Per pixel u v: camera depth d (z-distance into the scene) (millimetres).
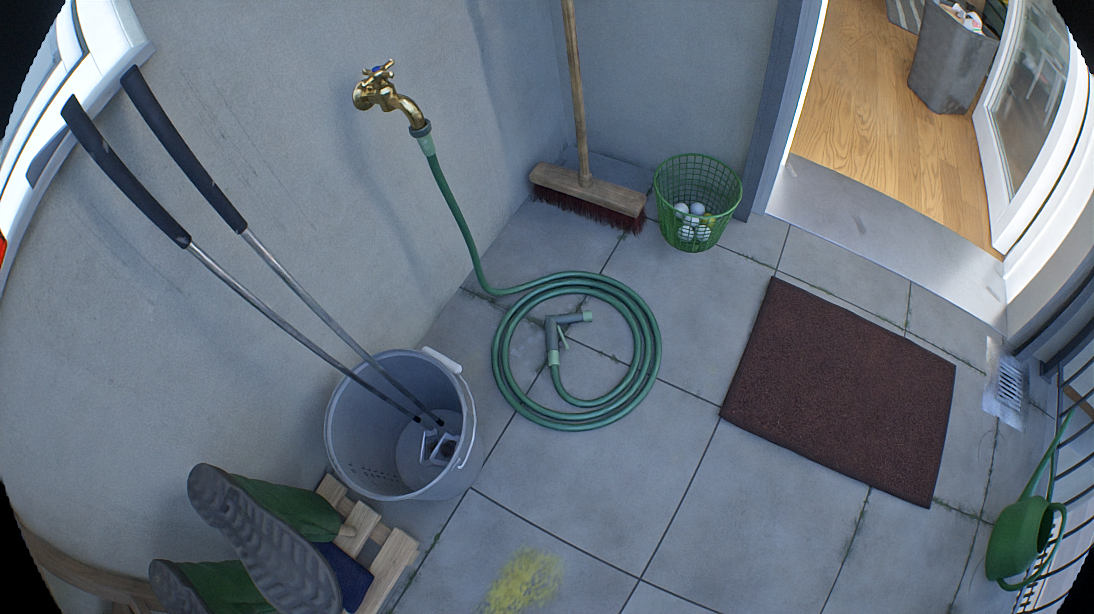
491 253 1231
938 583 668
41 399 279
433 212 974
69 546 296
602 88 1146
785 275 1107
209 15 362
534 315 1127
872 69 1559
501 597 821
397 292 972
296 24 489
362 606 778
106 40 285
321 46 548
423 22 696
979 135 1284
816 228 1163
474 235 1156
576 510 899
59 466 309
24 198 230
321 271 751
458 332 1127
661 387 1008
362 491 716
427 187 921
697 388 996
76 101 218
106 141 310
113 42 301
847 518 805
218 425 629
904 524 766
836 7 1884
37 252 249
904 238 1118
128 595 387
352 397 843
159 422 509
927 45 1236
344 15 552
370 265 862
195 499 476
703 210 1183
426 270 1036
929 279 1044
